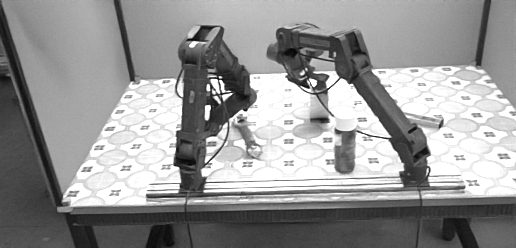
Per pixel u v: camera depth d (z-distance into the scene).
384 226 2.637
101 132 1.853
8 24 1.240
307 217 1.430
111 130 1.860
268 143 1.709
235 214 1.434
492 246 2.461
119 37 2.095
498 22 1.904
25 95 1.315
